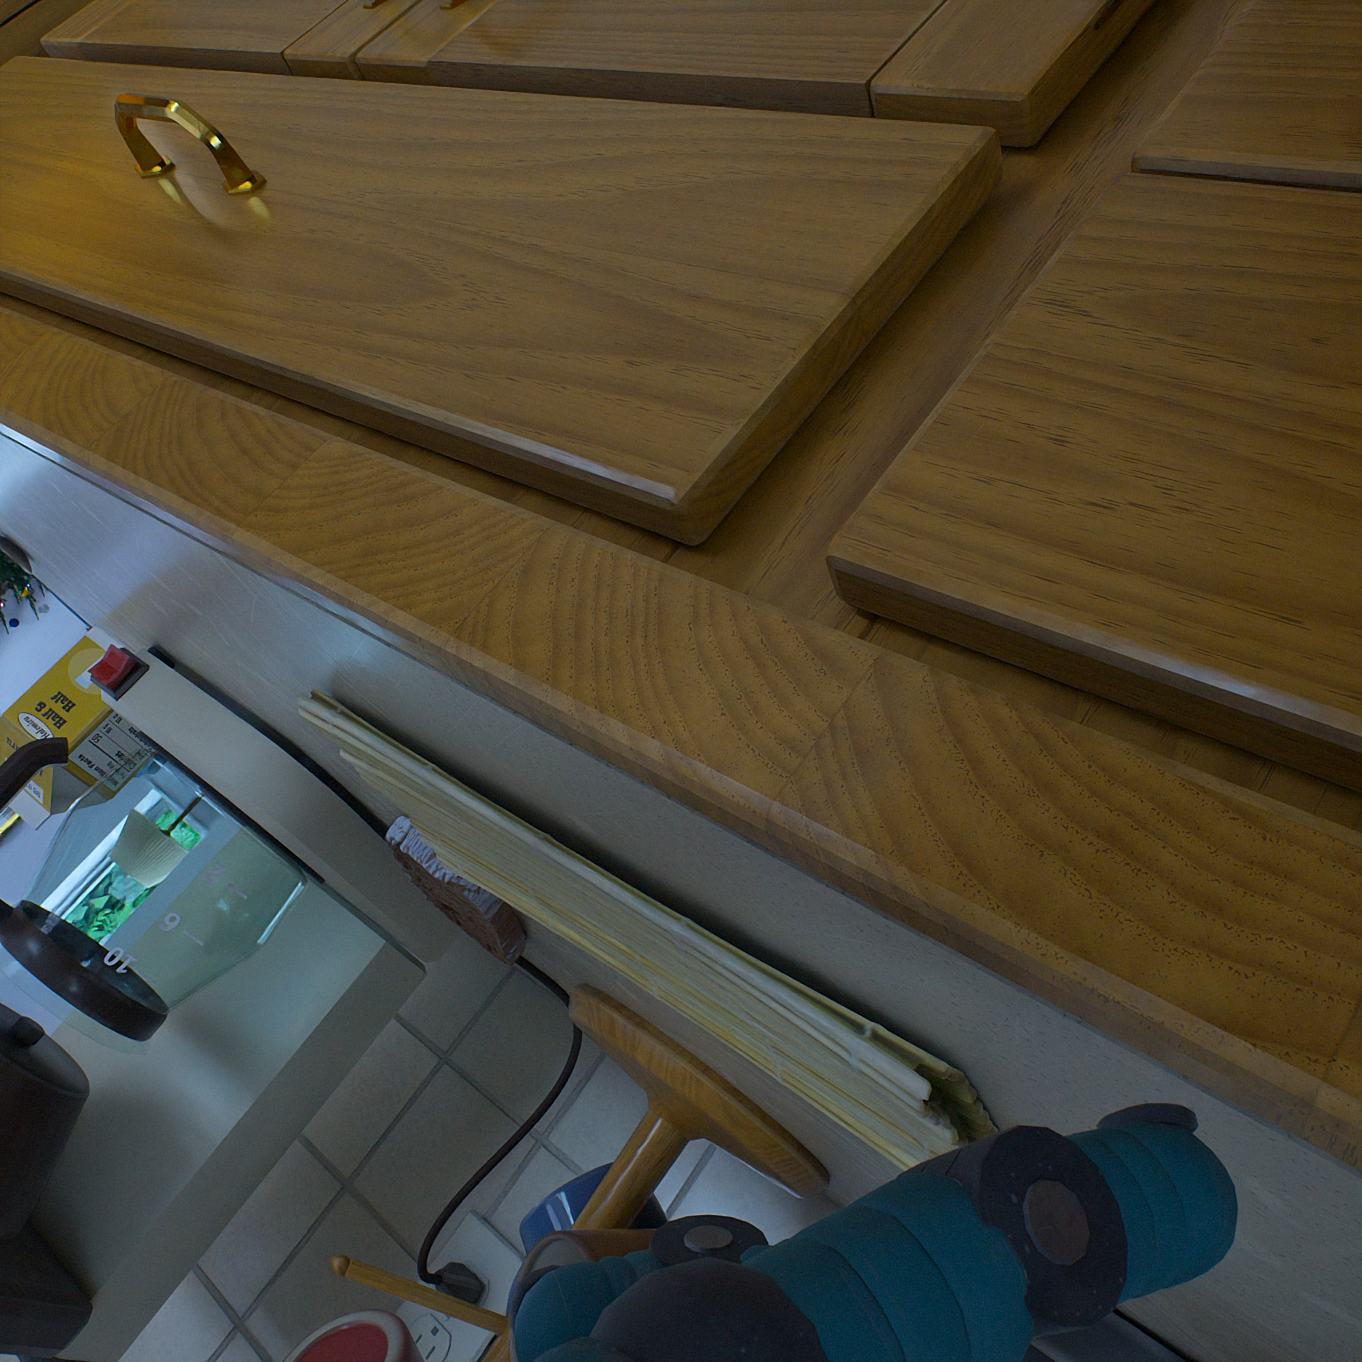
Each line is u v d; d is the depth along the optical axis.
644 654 0.216
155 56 0.637
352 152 0.454
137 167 0.514
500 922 0.546
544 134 0.410
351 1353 0.598
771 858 0.201
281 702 0.490
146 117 0.468
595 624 0.225
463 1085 0.865
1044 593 0.220
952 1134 0.241
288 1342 0.789
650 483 0.277
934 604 0.233
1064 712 0.227
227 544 0.288
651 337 0.313
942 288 0.320
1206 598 0.208
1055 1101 0.208
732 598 0.218
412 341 0.351
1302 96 0.288
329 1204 0.841
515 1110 0.840
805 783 0.187
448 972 0.929
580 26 0.460
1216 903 0.155
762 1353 0.084
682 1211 0.760
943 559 0.233
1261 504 0.217
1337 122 0.277
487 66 0.468
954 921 0.168
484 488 0.330
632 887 0.279
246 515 0.286
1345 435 0.221
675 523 0.277
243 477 0.297
